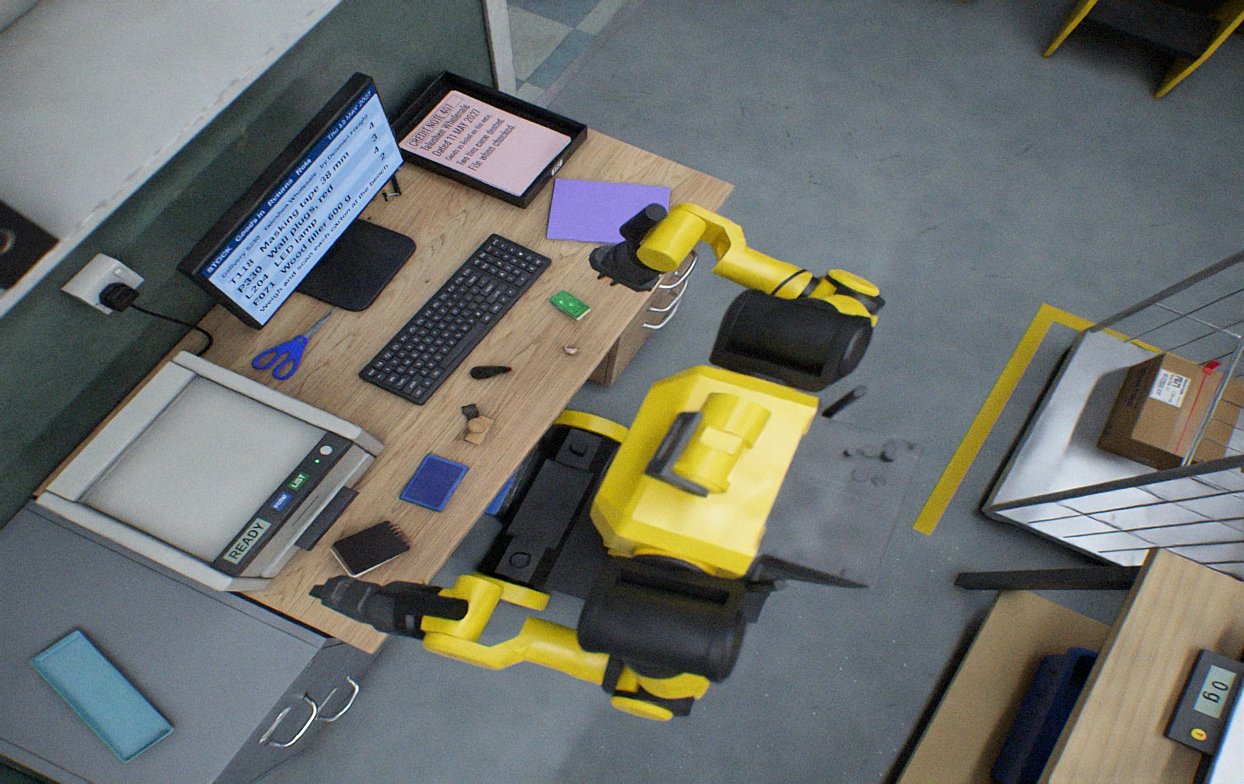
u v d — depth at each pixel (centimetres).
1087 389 231.9
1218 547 218.4
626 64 282.8
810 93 281.7
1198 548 218.1
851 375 248.2
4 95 95.2
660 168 185.9
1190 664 142.0
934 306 256.8
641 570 94.4
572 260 177.5
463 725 212.5
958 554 231.6
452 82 189.8
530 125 187.0
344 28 152.3
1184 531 219.5
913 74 286.0
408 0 163.7
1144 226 269.3
